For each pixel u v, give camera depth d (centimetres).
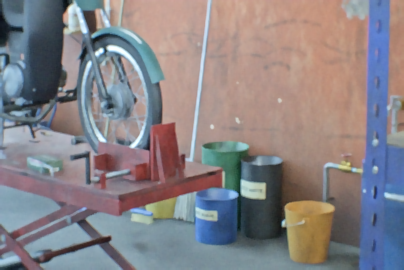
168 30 798.8
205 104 783.8
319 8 712.8
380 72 187.5
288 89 735.7
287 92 736.5
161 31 803.3
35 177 554.7
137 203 527.0
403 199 458.5
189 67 789.7
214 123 780.3
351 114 705.9
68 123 877.9
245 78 758.1
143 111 823.6
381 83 187.6
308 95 725.8
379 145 189.2
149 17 809.4
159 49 806.5
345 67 704.9
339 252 704.3
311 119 726.3
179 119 801.3
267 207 727.6
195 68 786.2
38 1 565.3
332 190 721.6
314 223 676.9
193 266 677.9
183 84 795.1
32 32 565.2
